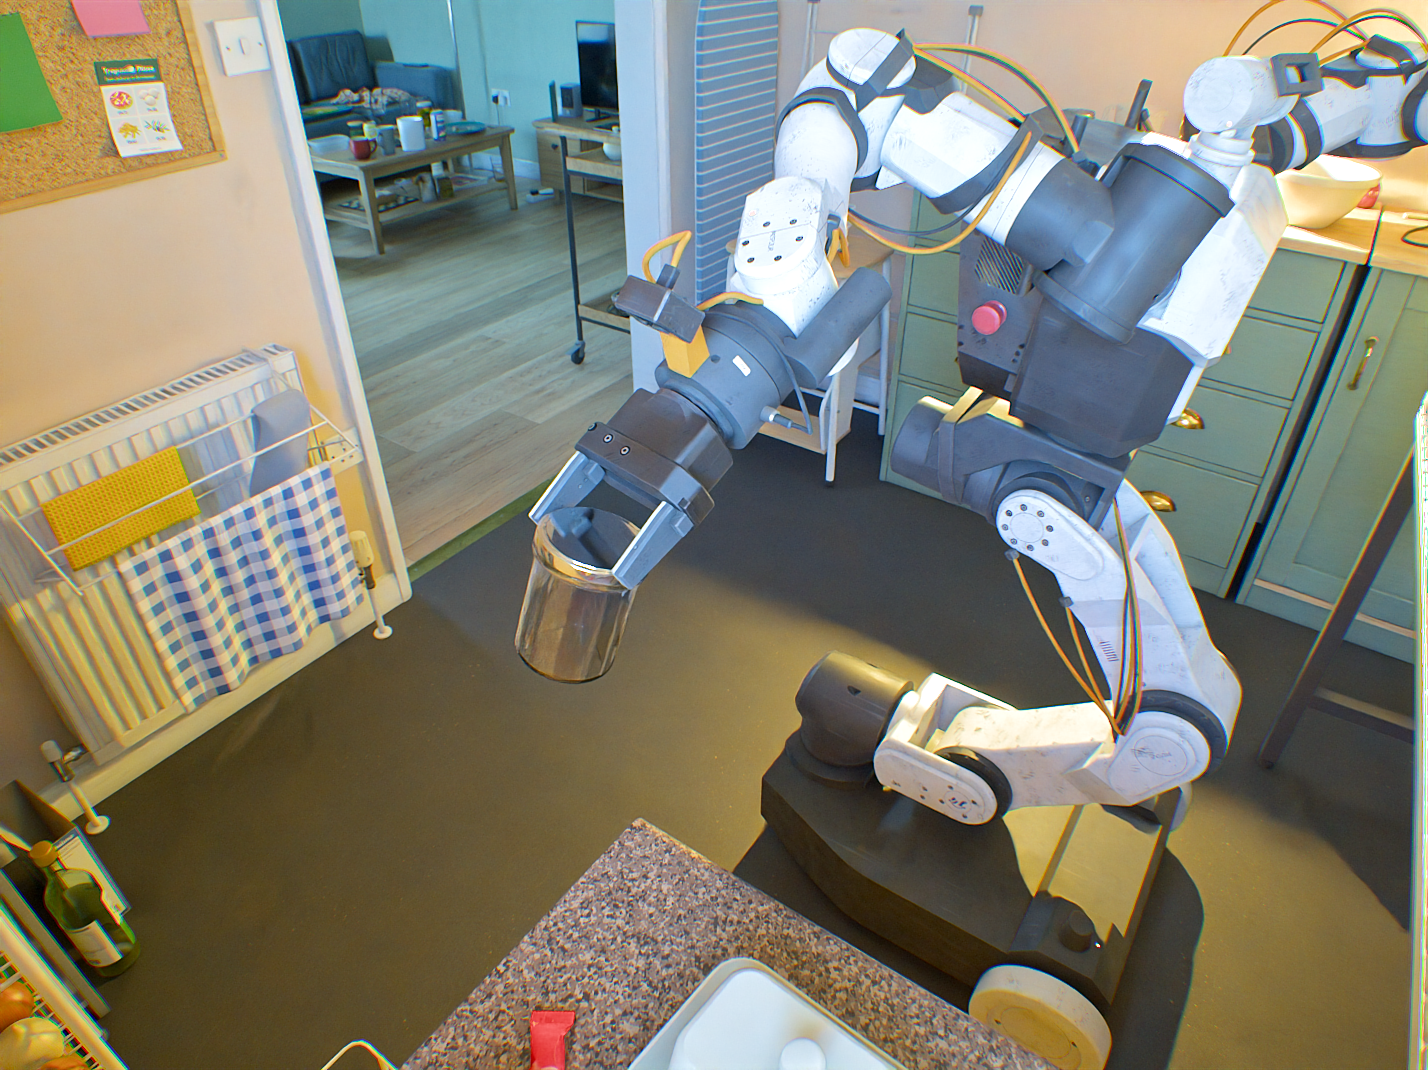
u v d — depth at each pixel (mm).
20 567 1400
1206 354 881
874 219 2806
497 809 1741
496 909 1567
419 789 1778
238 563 1469
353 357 1894
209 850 1655
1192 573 2284
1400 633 2044
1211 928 1530
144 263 1500
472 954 1498
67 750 1598
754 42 2483
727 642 2133
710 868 604
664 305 580
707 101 2407
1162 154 718
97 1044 891
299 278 1747
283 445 1604
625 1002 529
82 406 1494
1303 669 1684
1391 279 1738
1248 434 2038
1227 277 834
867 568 2365
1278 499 2070
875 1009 525
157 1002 1417
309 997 1432
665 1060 493
